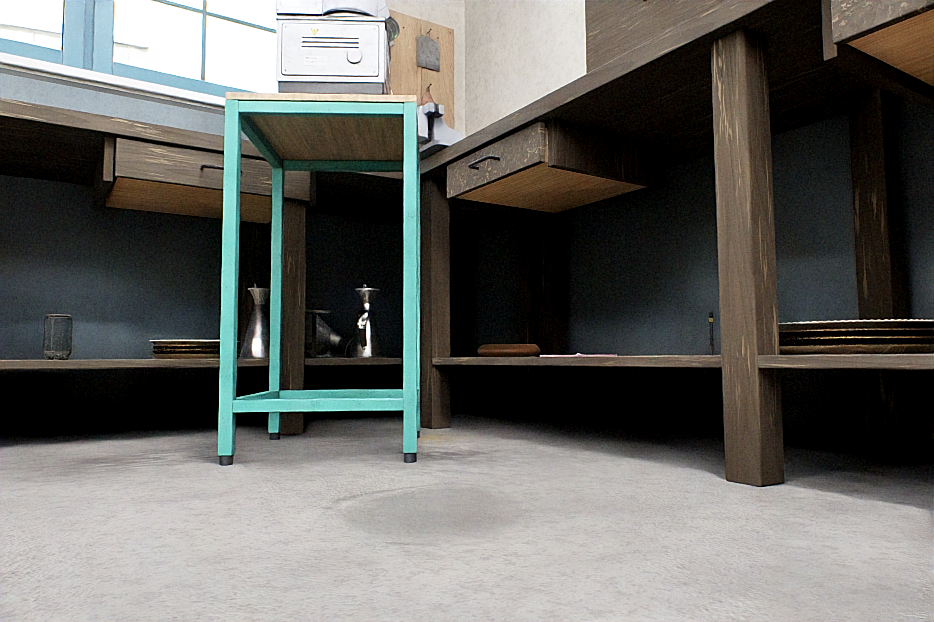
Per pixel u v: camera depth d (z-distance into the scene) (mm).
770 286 1131
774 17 1112
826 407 1578
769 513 905
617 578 643
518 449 1551
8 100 1544
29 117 1565
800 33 1168
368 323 2206
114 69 2315
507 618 546
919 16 917
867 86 1400
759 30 1156
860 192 1429
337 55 1526
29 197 2066
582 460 1380
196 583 636
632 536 793
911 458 1373
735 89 1147
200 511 938
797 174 1659
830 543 759
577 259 2336
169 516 909
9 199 2037
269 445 1651
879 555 712
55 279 2090
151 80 2380
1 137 1686
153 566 690
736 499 995
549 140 1574
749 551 729
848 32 969
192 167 1771
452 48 2966
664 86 1393
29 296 2049
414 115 1409
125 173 1681
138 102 2256
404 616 552
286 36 1523
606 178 1680
